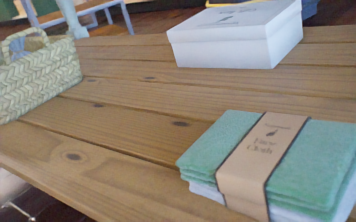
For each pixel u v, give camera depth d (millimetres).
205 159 325
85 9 1912
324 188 254
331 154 286
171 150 443
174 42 695
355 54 559
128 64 838
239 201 306
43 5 4164
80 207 395
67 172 460
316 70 543
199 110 523
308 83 511
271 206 285
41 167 491
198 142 355
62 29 3227
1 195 890
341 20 1430
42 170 482
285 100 483
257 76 580
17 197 862
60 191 425
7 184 932
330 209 256
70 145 529
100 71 845
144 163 432
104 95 688
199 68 686
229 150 328
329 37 656
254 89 542
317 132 318
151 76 717
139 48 948
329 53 589
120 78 763
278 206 277
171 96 598
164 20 2375
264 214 291
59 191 425
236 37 599
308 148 300
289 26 632
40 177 467
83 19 3471
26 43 925
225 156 321
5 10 4581
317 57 587
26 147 563
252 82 564
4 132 648
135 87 683
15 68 676
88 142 541
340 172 266
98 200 389
